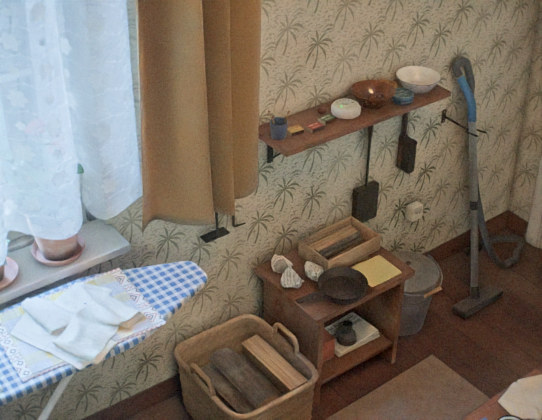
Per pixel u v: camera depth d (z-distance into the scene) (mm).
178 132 2384
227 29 2259
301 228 3385
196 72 2272
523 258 4112
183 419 3272
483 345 3612
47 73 2127
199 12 2175
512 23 3614
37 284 2567
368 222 3626
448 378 3438
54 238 2406
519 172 4135
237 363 3219
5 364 2280
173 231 2987
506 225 4319
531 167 4058
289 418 3093
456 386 3400
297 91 3038
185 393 3242
